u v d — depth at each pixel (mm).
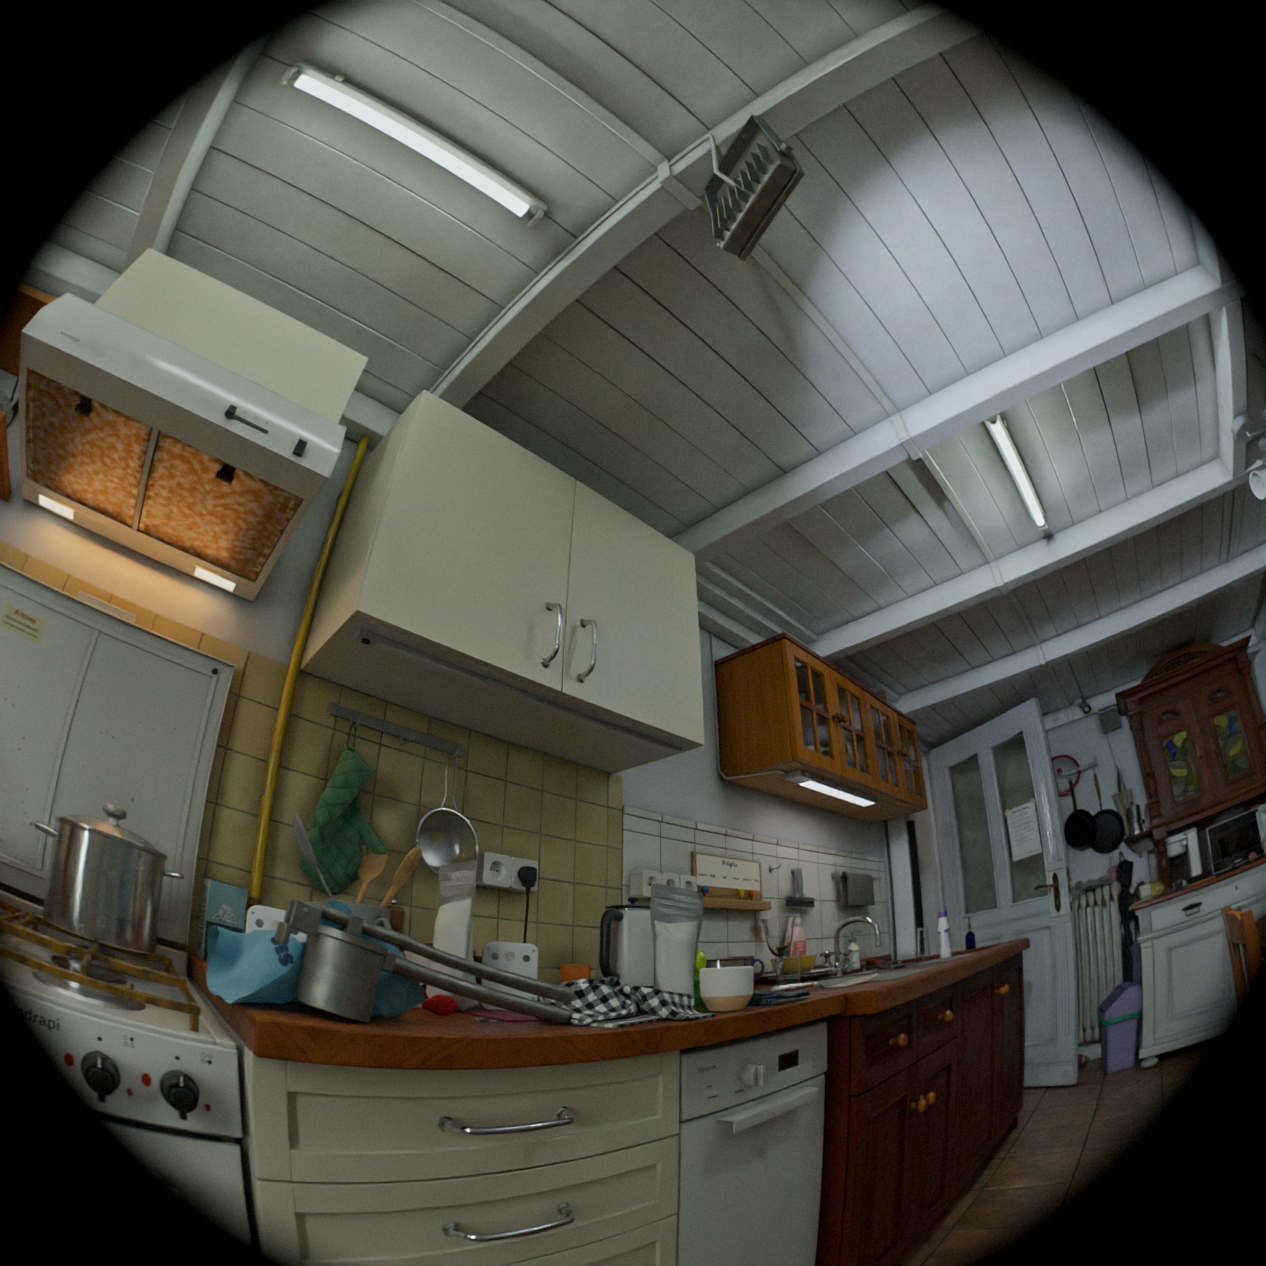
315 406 1017
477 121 831
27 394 568
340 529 1328
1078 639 2402
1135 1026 1936
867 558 2042
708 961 1526
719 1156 738
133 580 938
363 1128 450
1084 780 3055
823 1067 983
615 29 672
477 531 1220
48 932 576
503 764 1458
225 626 1071
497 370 1279
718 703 2171
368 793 1186
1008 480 1651
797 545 2000
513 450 1377
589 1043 633
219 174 805
